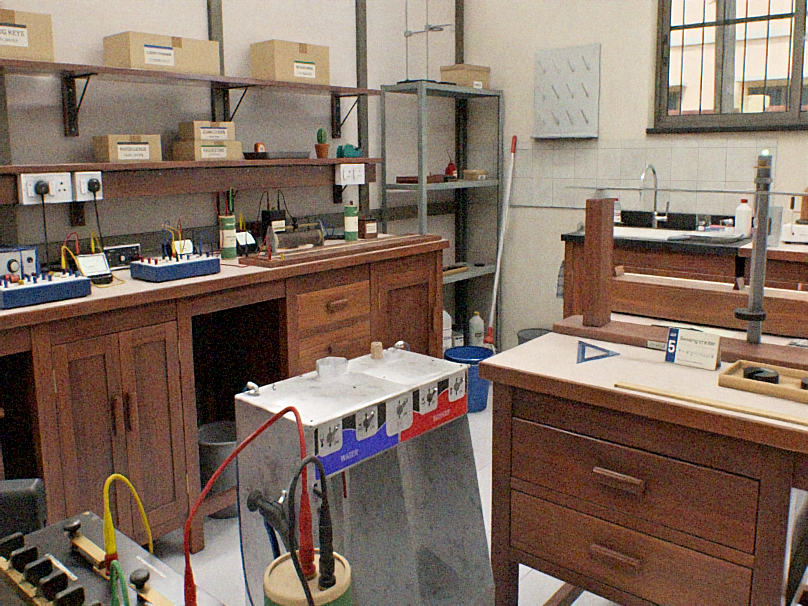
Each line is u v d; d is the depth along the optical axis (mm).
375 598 1480
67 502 2189
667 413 1391
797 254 2946
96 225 2889
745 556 1347
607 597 1557
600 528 1549
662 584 1468
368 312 3204
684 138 3826
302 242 3193
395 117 4268
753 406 1354
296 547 1233
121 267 2745
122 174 2720
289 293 2826
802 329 1818
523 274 4603
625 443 1491
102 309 2198
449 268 4461
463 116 4732
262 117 3498
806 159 3446
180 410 2483
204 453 2784
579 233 3695
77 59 2766
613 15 4003
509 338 4734
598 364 1644
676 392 1422
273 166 3294
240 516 1408
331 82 3837
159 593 639
